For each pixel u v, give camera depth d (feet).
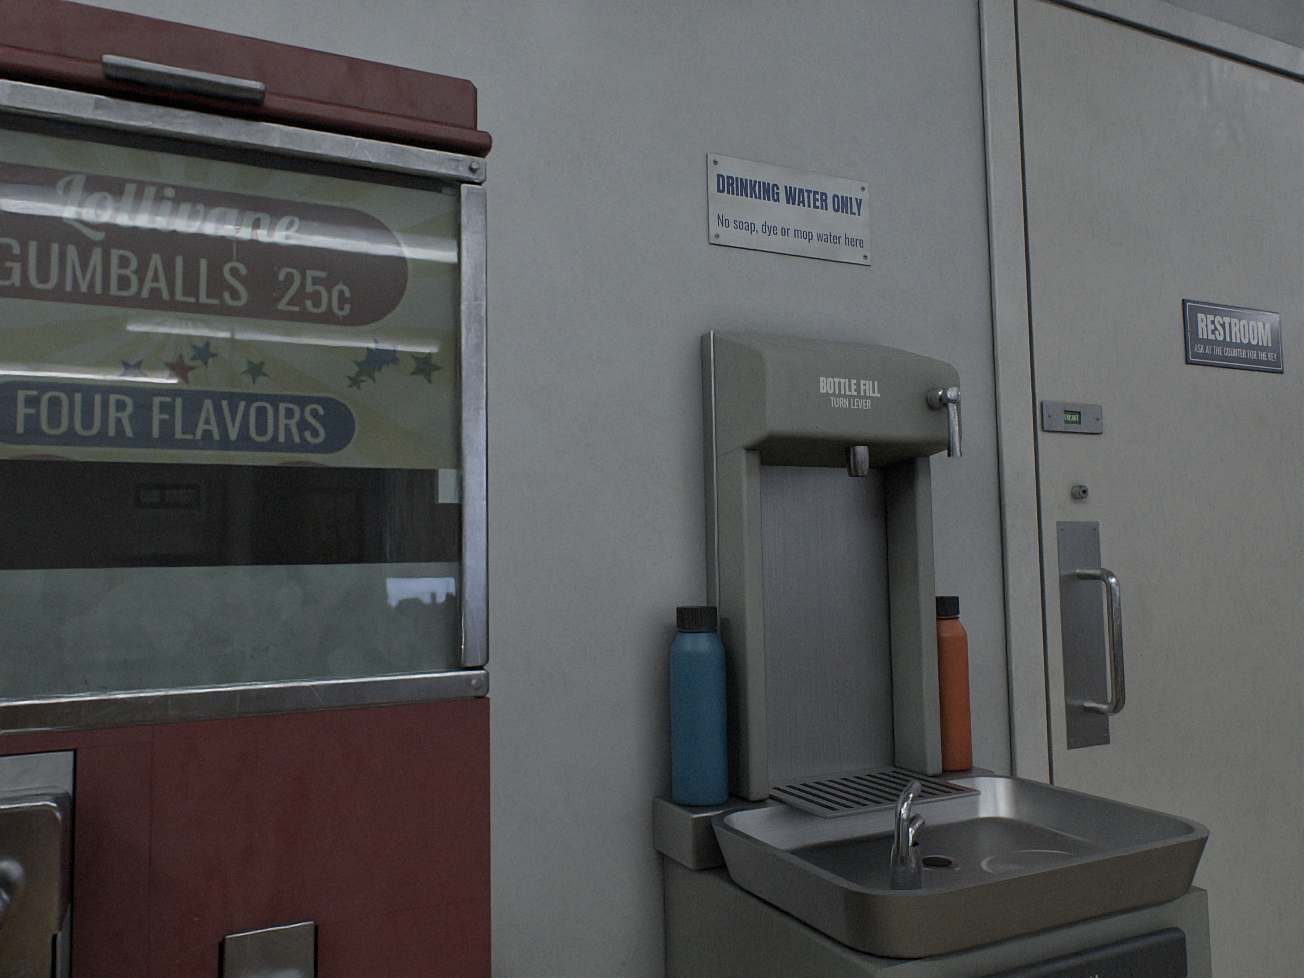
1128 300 5.310
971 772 4.244
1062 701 4.884
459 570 1.722
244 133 1.612
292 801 1.575
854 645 4.291
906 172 4.742
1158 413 5.347
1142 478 5.254
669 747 3.977
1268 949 5.414
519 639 3.740
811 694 4.176
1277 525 5.721
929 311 4.740
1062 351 5.064
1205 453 5.492
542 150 3.929
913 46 4.821
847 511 4.327
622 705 3.902
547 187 3.926
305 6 3.568
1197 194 5.628
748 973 3.331
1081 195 5.211
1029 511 4.864
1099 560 5.063
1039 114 5.119
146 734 1.493
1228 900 5.303
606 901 3.813
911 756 4.229
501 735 3.683
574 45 4.024
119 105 1.535
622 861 3.854
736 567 3.889
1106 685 5.019
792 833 3.728
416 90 1.752
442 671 1.694
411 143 1.751
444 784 1.680
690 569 4.078
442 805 1.676
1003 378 4.855
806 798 3.752
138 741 1.488
